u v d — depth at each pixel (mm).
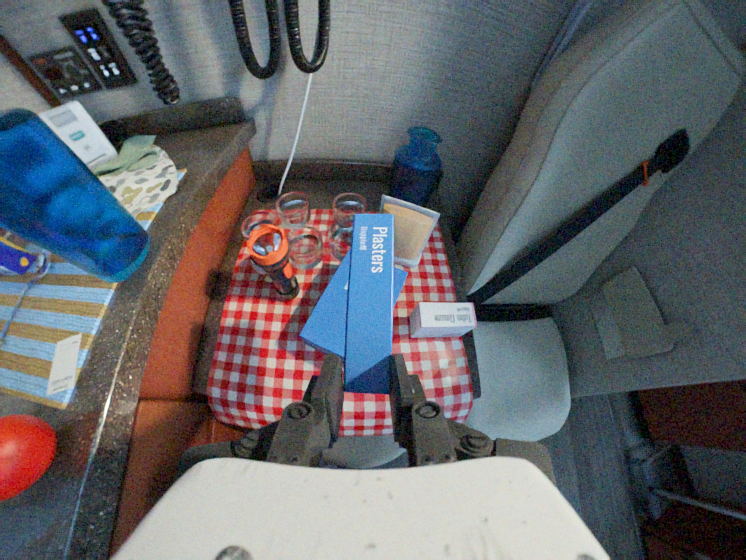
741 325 201
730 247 221
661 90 174
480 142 466
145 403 167
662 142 239
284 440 58
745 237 197
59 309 137
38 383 100
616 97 200
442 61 306
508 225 412
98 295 156
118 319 154
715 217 243
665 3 103
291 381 314
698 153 256
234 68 283
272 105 368
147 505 131
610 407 994
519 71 301
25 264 142
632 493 708
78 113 198
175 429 205
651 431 805
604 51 161
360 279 129
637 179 302
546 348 666
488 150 484
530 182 337
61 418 97
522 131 316
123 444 123
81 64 185
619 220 401
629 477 759
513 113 385
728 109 189
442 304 343
